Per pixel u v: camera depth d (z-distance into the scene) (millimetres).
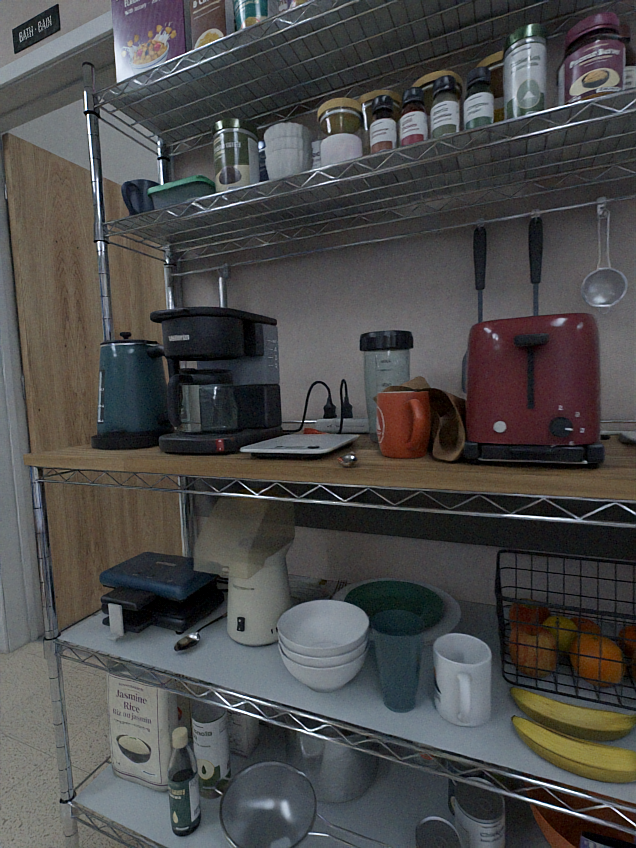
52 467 842
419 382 791
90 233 2026
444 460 612
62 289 1905
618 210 832
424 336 997
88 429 2020
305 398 1130
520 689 653
